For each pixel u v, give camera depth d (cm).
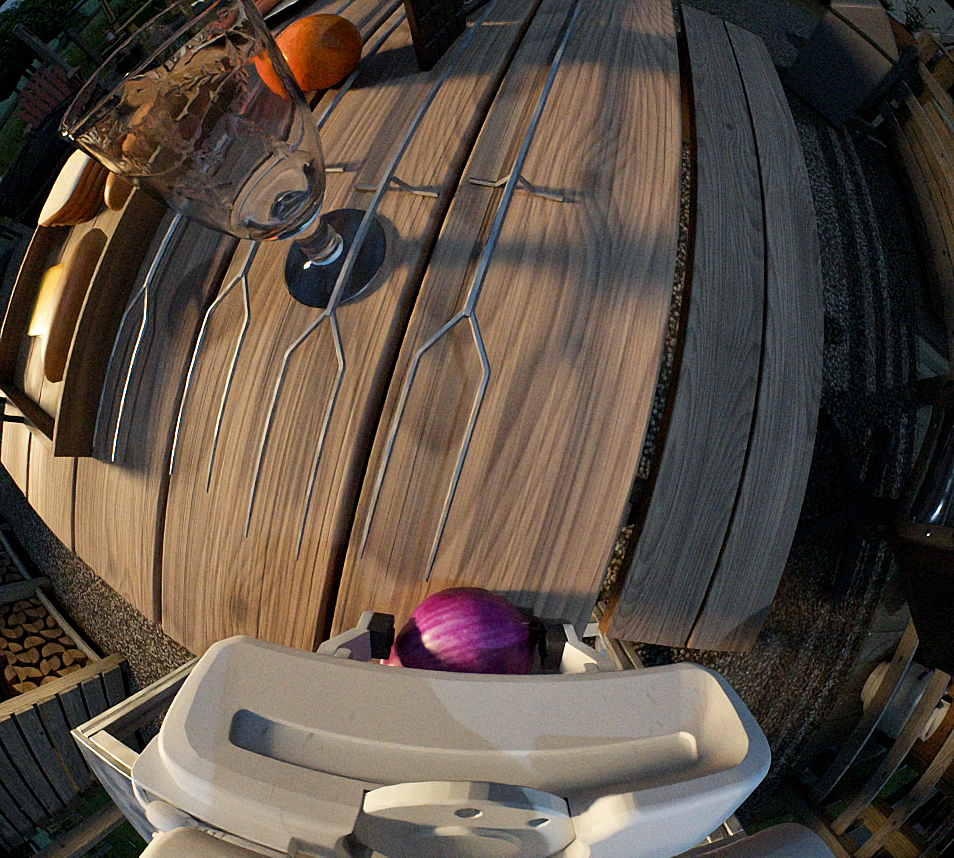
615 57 22.0
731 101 52.1
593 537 20.1
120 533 22.7
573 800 6.6
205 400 22.6
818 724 78.6
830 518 77.3
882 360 86.5
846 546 77.7
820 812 47.8
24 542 113.4
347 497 21.6
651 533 49.3
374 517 21.1
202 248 23.5
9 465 25.6
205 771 5.6
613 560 91.7
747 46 52.7
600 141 21.5
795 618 84.9
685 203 95.7
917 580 33.2
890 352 86.1
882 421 85.5
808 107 93.3
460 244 21.7
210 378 22.6
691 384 50.1
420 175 22.3
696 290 50.8
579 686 11.5
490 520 20.6
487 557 20.5
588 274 21.0
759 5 99.1
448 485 20.9
